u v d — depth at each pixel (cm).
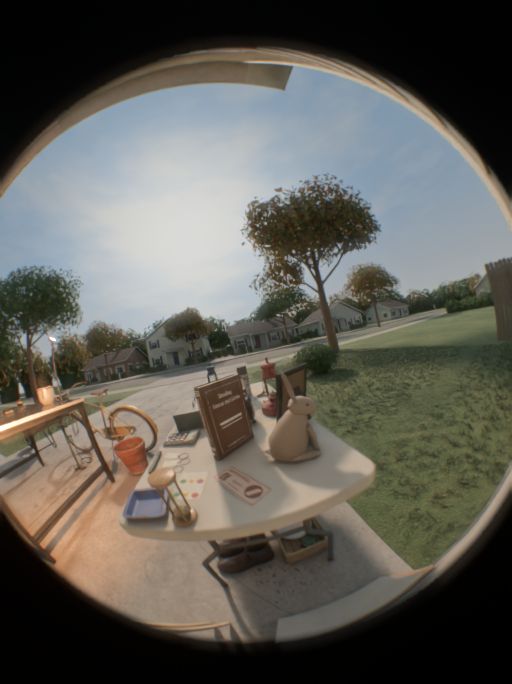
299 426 38.5
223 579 30.2
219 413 47.7
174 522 20.6
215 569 36.7
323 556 36.7
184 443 56.5
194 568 35.9
